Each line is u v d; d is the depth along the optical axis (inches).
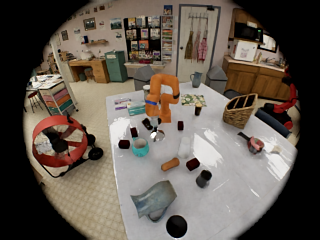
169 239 20.12
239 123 42.70
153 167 32.43
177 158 32.11
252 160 33.24
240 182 28.44
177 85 34.96
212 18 106.19
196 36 119.83
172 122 47.13
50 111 90.78
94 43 145.48
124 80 158.20
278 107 86.25
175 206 24.96
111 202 49.88
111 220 44.24
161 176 30.46
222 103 58.22
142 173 31.09
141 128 44.54
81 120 95.21
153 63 135.38
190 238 20.11
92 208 47.29
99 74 147.39
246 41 96.11
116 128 44.60
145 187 28.28
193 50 128.04
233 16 95.78
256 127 44.44
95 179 57.91
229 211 23.50
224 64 122.21
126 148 37.07
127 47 139.81
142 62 138.56
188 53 132.16
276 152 34.81
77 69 161.03
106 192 53.21
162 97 41.67
